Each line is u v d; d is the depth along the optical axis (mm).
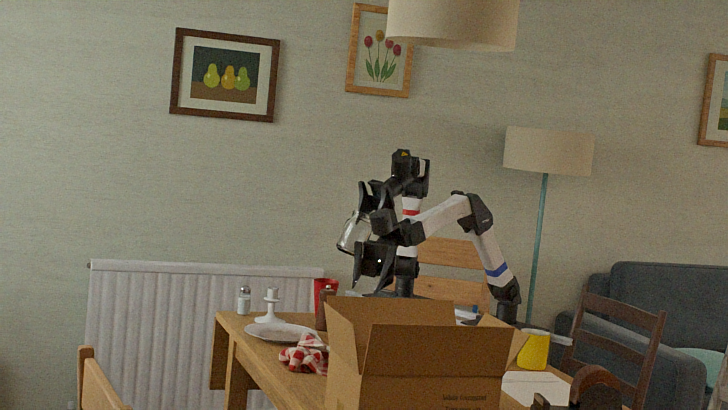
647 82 4340
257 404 3823
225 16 3667
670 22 4340
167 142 3654
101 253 3625
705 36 4413
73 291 3608
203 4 3633
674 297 4233
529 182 4202
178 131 3663
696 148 4476
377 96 3914
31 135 3487
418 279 3835
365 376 1860
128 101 3586
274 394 2429
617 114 4308
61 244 3571
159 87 3618
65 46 3487
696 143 4472
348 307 2113
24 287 3547
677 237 4505
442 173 4056
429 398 1908
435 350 1880
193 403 3734
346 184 3918
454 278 4139
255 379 2611
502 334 1911
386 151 3958
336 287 2898
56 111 3505
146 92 3604
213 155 3720
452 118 4039
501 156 4140
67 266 3589
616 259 4406
